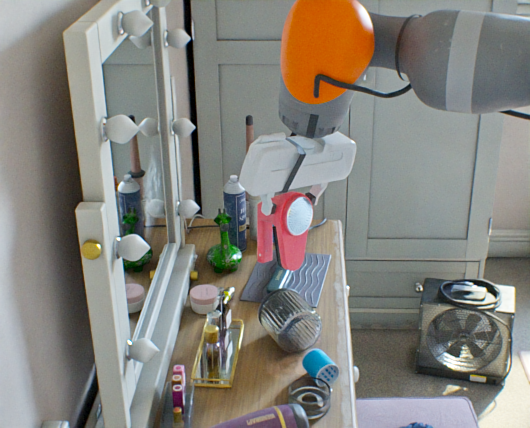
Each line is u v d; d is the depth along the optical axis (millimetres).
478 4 2422
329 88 1101
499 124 2580
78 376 1352
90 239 1124
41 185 1155
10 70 1029
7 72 1018
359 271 2878
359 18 1061
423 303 2600
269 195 1202
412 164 2664
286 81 1125
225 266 1828
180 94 2427
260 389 1470
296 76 1105
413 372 2738
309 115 1130
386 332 2958
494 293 2629
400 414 1835
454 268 2846
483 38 1004
